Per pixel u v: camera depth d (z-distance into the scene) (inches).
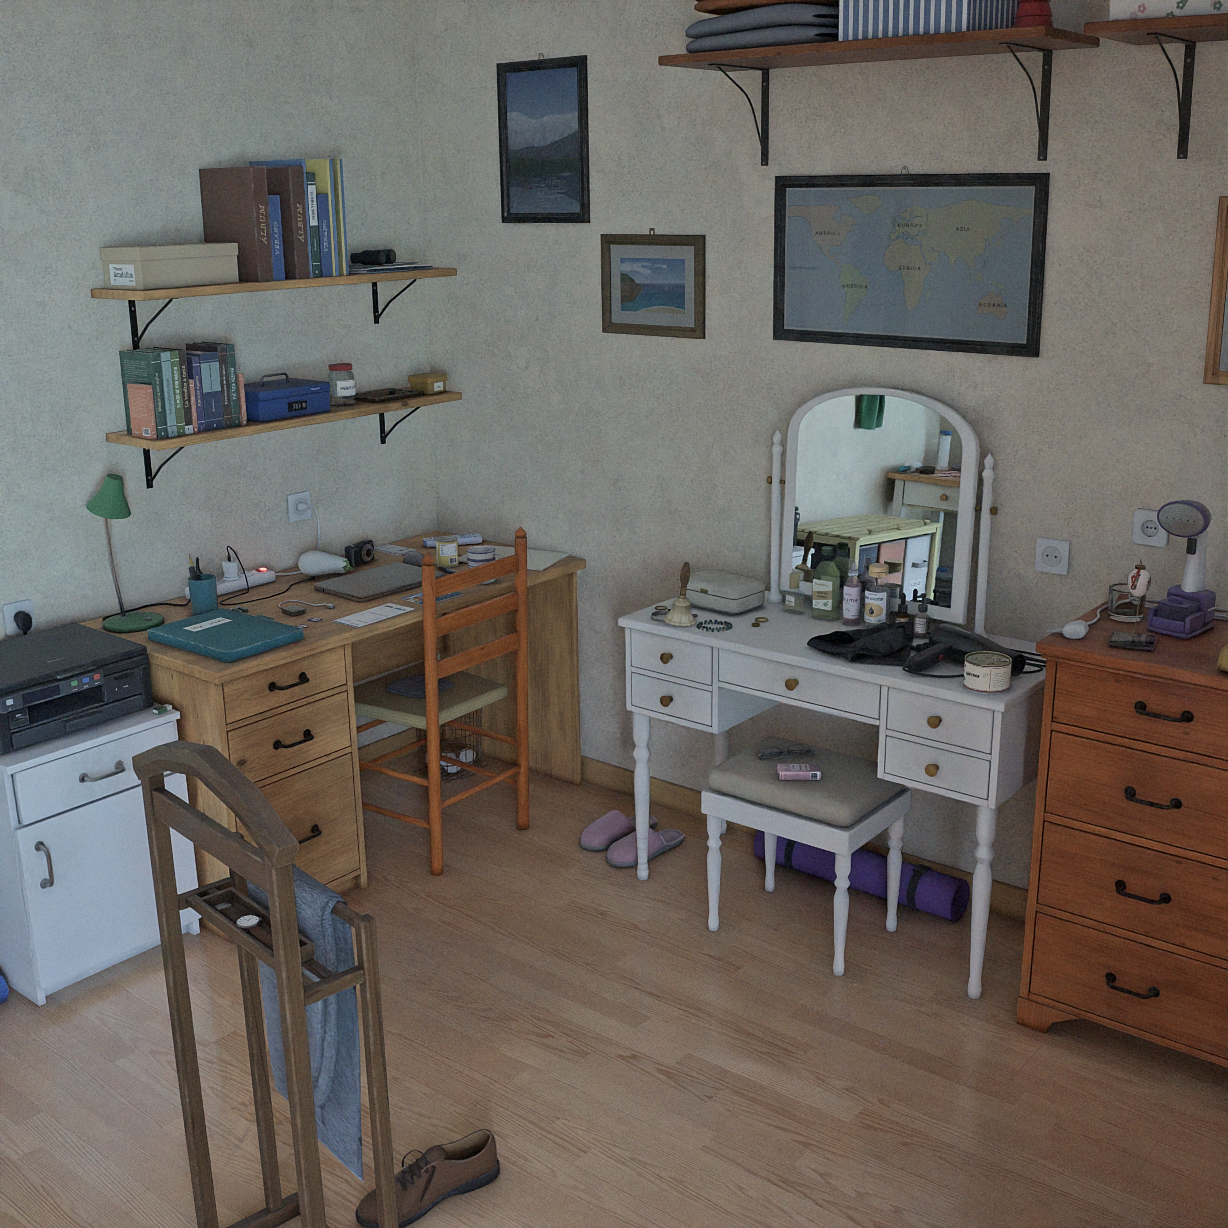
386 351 177.47
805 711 157.87
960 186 132.18
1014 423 134.66
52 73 137.82
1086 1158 109.17
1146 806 115.01
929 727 127.38
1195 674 109.16
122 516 145.12
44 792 128.12
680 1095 118.19
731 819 139.10
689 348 156.78
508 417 176.61
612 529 169.89
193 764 82.75
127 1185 107.62
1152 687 112.47
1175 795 113.22
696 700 144.05
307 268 154.32
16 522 143.17
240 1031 128.02
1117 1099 116.28
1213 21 104.62
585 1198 105.99
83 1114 116.19
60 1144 112.38
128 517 153.15
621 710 175.61
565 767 181.29
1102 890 119.18
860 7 123.48
